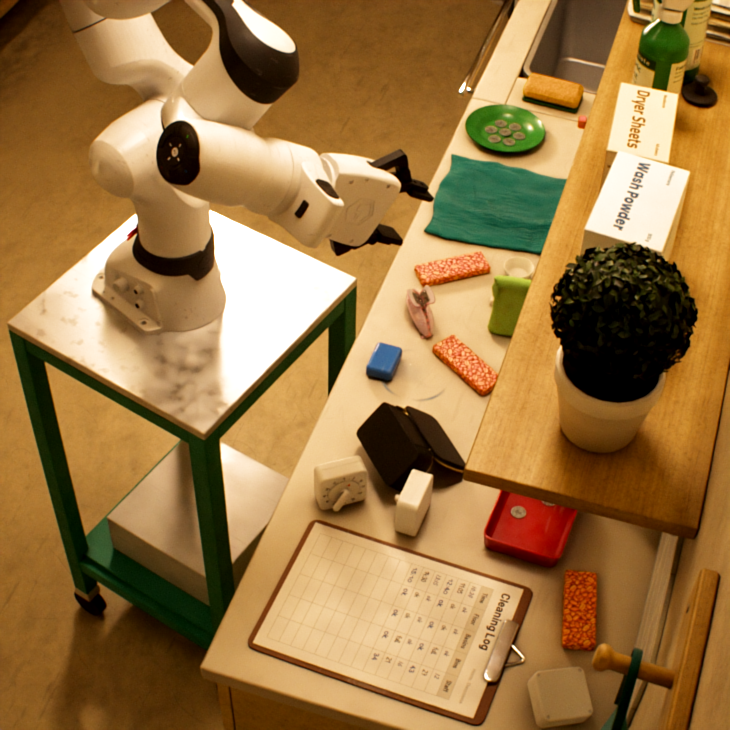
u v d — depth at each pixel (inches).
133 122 69.12
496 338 80.28
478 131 94.38
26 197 140.10
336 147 147.52
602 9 114.33
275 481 98.31
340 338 86.02
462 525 70.38
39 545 108.30
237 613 65.98
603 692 63.30
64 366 78.87
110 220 137.67
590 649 64.83
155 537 94.26
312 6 169.07
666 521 48.99
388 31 165.20
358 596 66.80
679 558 54.89
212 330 79.74
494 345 79.86
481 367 77.77
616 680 63.79
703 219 61.49
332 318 82.84
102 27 67.24
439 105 153.96
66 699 98.12
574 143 94.50
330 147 147.49
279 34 54.64
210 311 79.91
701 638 34.89
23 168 143.66
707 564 41.52
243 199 55.06
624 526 70.59
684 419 52.56
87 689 98.88
